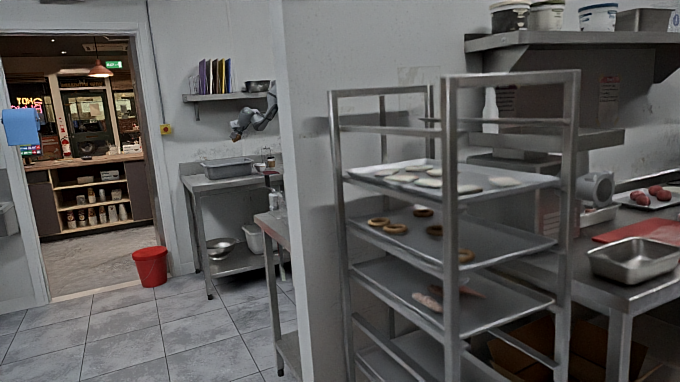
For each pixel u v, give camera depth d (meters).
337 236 1.415
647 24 1.767
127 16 3.406
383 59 1.468
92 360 2.618
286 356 2.139
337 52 1.391
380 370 1.424
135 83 3.759
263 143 4.040
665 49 2.082
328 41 1.372
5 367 2.605
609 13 1.639
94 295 3.571
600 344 1.762
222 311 3.139
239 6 3.764
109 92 10.861
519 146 1.382
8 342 2.899
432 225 1.339
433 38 1.544
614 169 2.122
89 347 2.768
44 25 3.173
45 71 10.220
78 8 3.259
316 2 1.336
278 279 3.648
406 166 1.470
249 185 3.344
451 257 0.908
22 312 3.342
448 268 0.917
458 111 1.643
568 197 1.048
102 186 5.850
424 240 1.205
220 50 3.749
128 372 2.472
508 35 1.422
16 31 3.117
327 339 1.538
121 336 2.880
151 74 3.531
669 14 1.814
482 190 1.019
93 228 5.364
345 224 1.402
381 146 1.442
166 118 3.641
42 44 8.518
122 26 3.391
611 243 1.301
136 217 5.544
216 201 3.929
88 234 5.403
